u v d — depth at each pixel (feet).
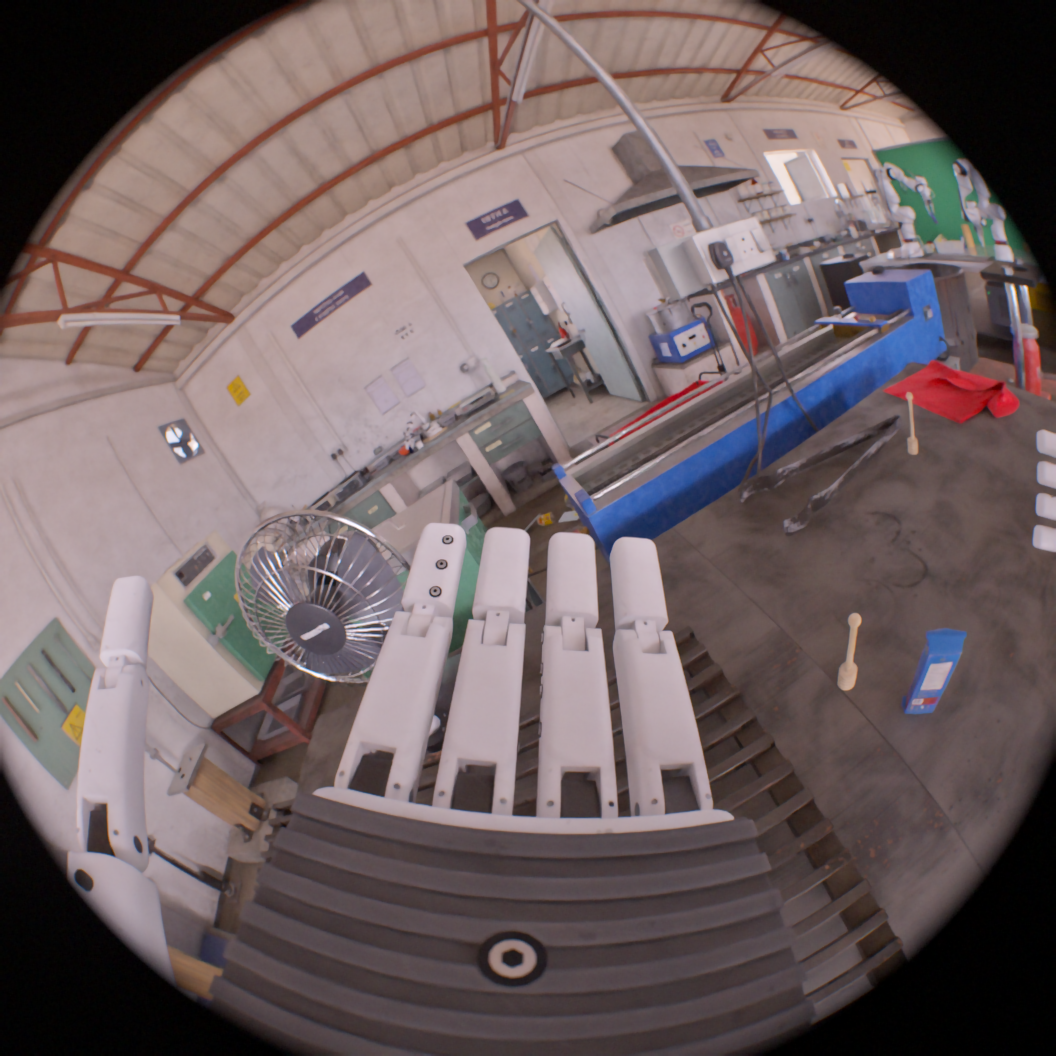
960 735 0.549
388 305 10.008
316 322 9.777
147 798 3.568
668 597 1.813
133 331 6.260
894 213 4.259
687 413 3.470
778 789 0.762
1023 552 0.668
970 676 0.639
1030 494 0.732
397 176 7.960
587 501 2.719
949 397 1.489
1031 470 0.767
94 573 4.731
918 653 0.851
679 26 3.650
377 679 0.266
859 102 5.329
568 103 7.172
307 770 1.995
